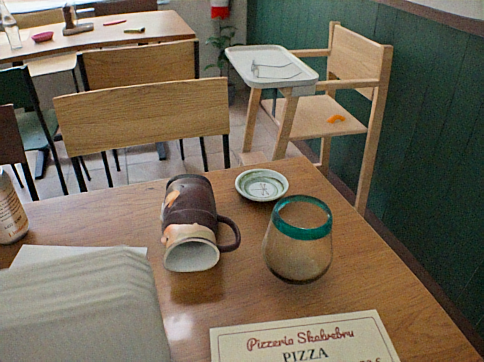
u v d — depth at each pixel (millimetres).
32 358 235
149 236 521
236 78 3026
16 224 488
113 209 571
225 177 651
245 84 3047
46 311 225
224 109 986
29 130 1436
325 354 377
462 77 988
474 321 1097
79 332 232
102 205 579
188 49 1301
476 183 1023
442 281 1239
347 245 512
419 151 1246
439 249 1232
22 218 499
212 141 2307
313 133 1237
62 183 1408
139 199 593
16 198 484
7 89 1114
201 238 421
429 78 1126
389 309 424
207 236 430
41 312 224
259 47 1369
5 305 224
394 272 472
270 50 1372
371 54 1148
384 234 1534
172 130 979
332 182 1888
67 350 240
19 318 217
